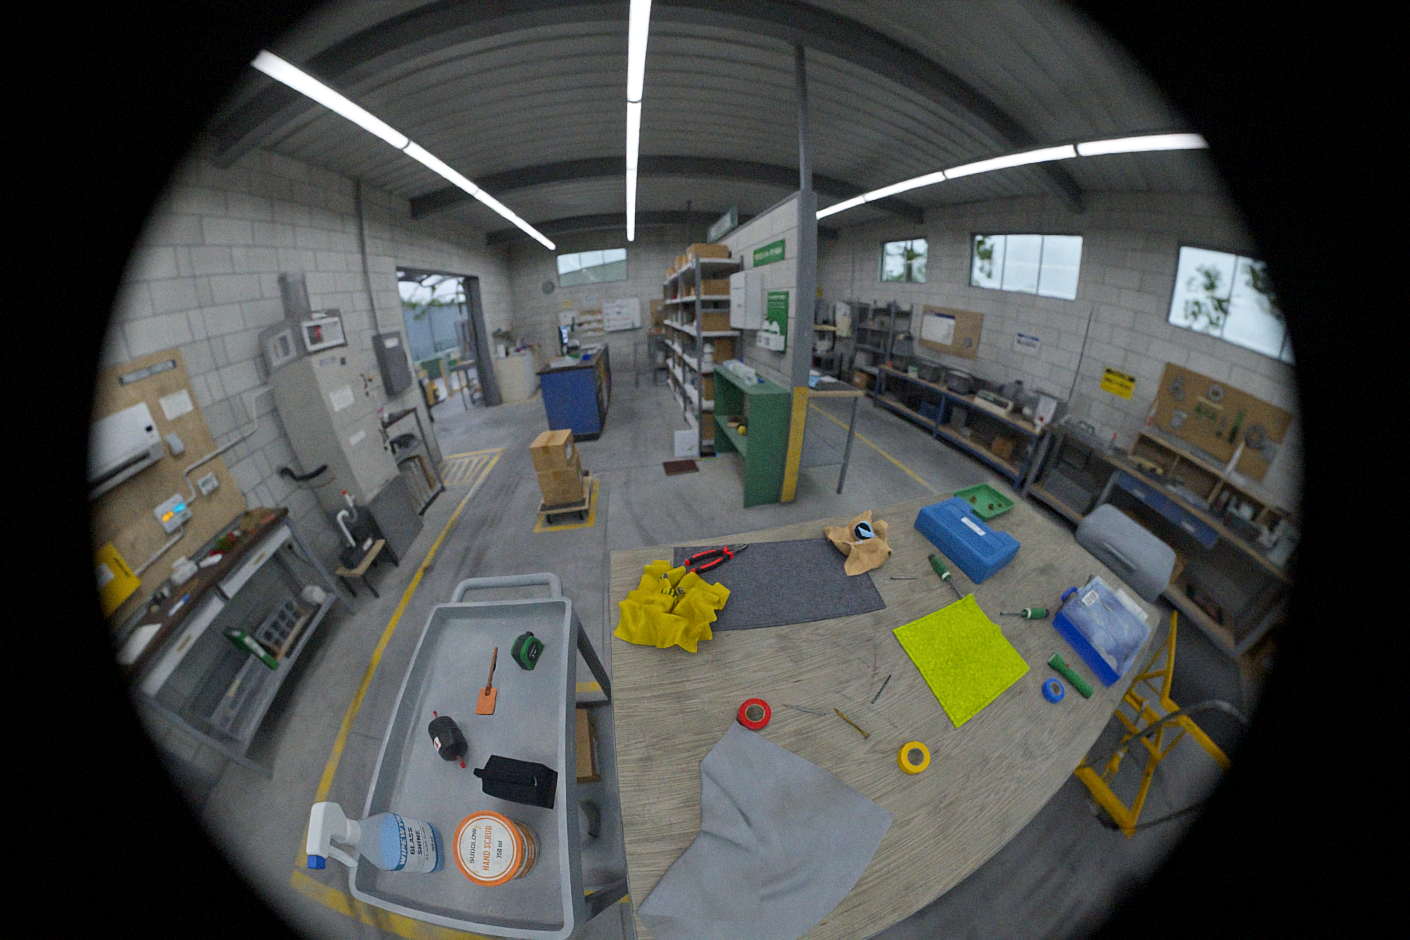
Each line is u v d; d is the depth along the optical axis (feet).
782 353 6.841
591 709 3.408
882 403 15.026
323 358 3.730
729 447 10.840
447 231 10.031
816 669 1.934
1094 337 5.266
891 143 5.937
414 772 1.091
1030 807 0.703
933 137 4.883
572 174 8.355
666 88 4.583
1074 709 1.062
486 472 10.121
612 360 23.728
